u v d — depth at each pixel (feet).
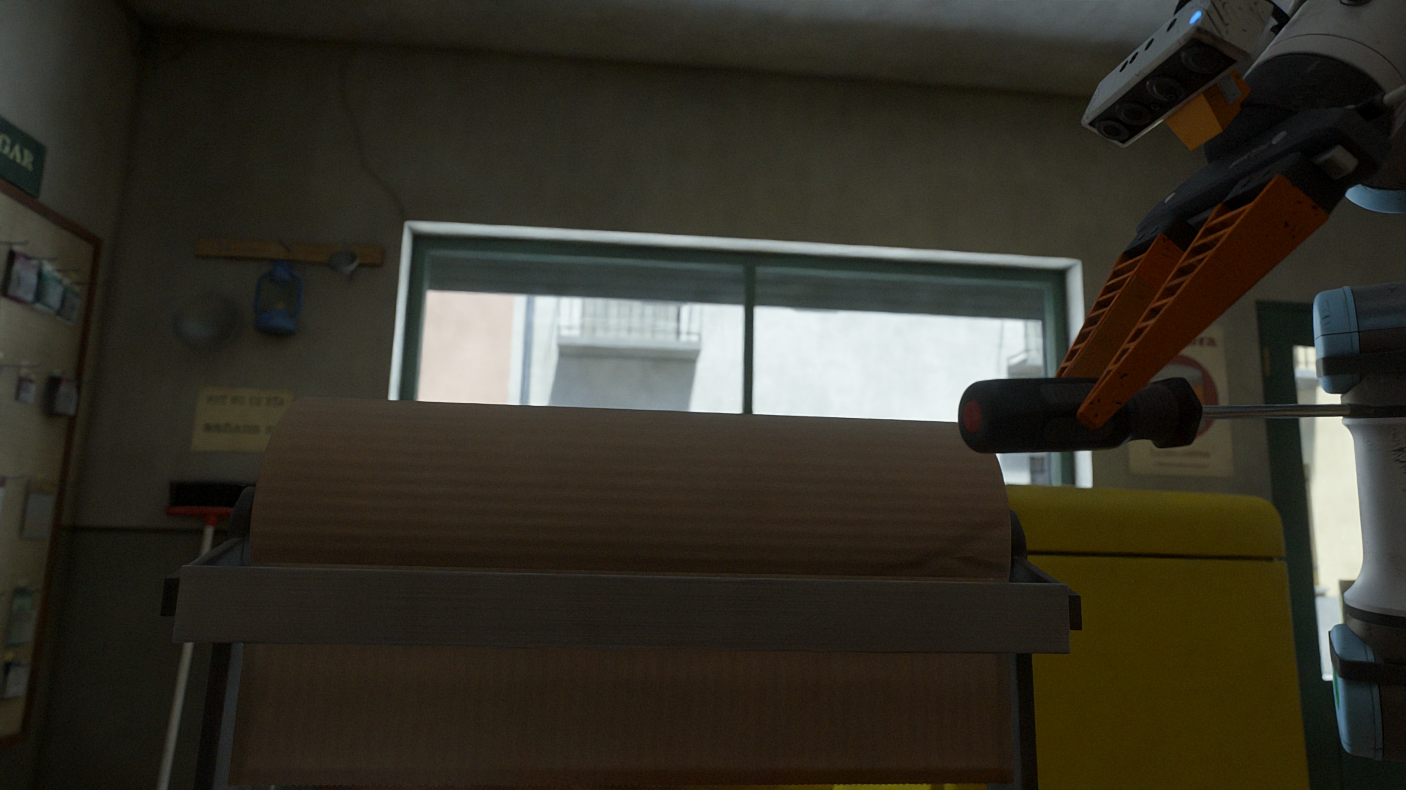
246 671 1.434
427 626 1.405
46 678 8.658
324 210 9.770
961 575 1.577
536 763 1.453
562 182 10.095
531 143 10.137
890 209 10.439
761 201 10.295
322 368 9.481
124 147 9.597
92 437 9.132
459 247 10.252
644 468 1.563
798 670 1.521
